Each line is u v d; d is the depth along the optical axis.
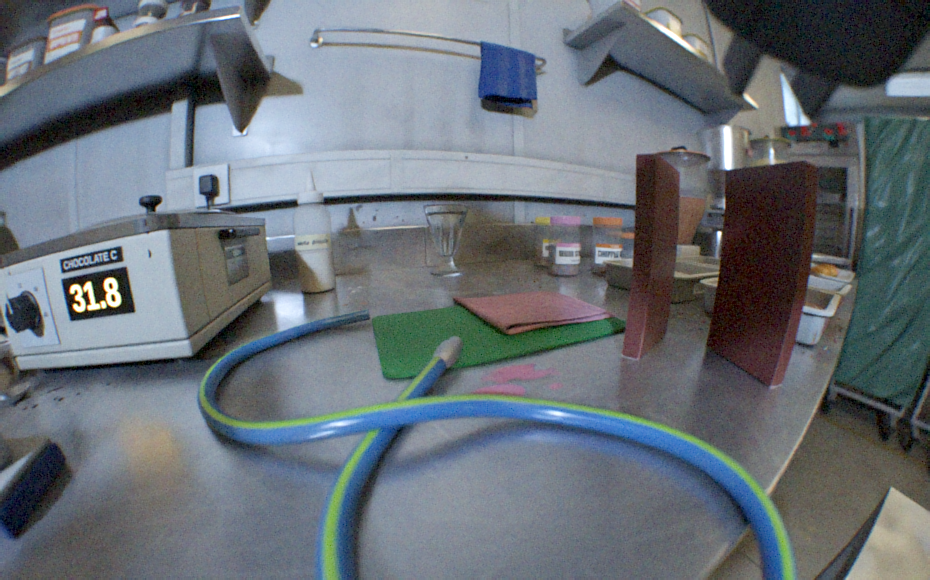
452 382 0.202
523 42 0.691
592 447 0.133
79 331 0.134
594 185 0.831
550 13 0.694
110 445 0.090
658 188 0.191
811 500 0.627
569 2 0.704
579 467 0.121
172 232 0.170
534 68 0.659
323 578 0.059
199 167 0.449
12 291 0.085
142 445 0.100
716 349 0.218
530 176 0.746
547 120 0.776
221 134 0.483
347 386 0.193
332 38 0.519
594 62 0.723
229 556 0.064
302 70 0.517
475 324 0.307
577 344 0.259
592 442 0.137
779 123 1.525
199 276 0.215
